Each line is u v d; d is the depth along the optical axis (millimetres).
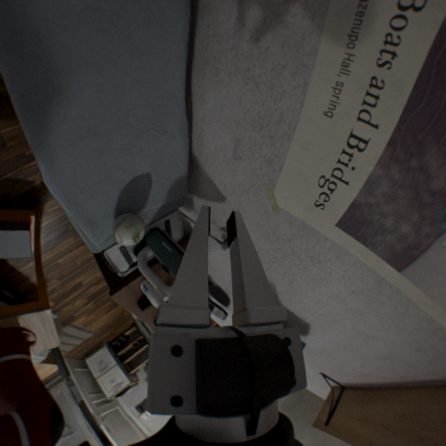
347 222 276
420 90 85
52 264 898
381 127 156
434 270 158
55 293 996
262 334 79
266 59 210
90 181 270
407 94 101
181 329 83
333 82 168
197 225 133
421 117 103
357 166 217
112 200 336
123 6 98
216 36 224
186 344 66
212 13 186
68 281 1085
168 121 330
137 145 310
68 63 113
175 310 83
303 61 176
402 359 247
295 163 298
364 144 190
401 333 242
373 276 272
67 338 1270
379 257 248
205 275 107
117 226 330
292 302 518
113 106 220
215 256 731
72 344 1373
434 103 80
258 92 263
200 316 85
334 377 560
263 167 356
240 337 71
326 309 418
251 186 408
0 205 445
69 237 956
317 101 205
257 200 417
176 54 225
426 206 148
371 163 196
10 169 432
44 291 355
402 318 234
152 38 172
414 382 215
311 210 324
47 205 720
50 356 788
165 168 409
